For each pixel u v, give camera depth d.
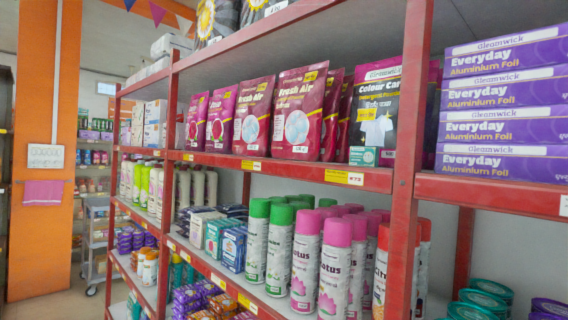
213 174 1.282
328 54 0.751
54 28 2.558
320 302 0.513
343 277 0.496
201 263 0.789
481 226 0.629
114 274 2.817
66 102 2.652
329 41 0.665
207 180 1.281
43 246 2.600
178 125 1.079
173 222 1.179
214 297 0.976
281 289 0.617
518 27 0.541
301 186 1.046
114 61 5.938
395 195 0.380
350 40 0.652
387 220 0.618
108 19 3.922
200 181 1.234
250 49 0.751
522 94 0.315
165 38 1.185
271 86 0.685
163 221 1.015
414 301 0.525
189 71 1.008
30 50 2.454
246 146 0.713
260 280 0.676
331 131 0.597
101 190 3.533
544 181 0.299
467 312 0.440
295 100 0.590
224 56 0.821
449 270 0.674
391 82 0.505
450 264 0.673
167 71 1.035
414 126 0.364
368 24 0.569
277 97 0.646
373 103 0.522
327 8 0.492
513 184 0.289
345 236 0.495
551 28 0.299
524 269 0.573
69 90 2.662
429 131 0.516
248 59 0.834
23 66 2.429
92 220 2.604
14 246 2.461
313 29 0.607
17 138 2.431
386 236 0.486
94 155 3.465
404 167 0.372
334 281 0.495
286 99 0.611
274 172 0.568
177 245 0.918
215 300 0.958
